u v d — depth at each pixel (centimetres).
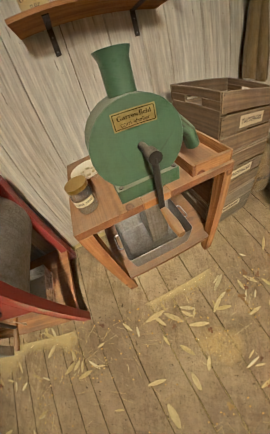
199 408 40.8
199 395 45.4
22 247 58.1
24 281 49.8
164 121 35.8
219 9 44.7
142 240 92.5
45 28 32.7
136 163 41.0
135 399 49.0
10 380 54.3
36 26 28.7
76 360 66.2
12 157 62.9
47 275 85.0
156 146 39.8
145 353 66.1
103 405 47.5
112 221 45.0
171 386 51.5
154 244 89.2
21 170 69.2
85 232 43.4
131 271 81.6
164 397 48.0
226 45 61.0
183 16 45.8
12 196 64.2
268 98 50.6
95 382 56.9
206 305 77.1
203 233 87.2
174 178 48.1
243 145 64.0
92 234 45.1
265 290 71.8
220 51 63.3
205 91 47.8
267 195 115.3
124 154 37.8
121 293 92.3
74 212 49.1
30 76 44.7
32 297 48.5
